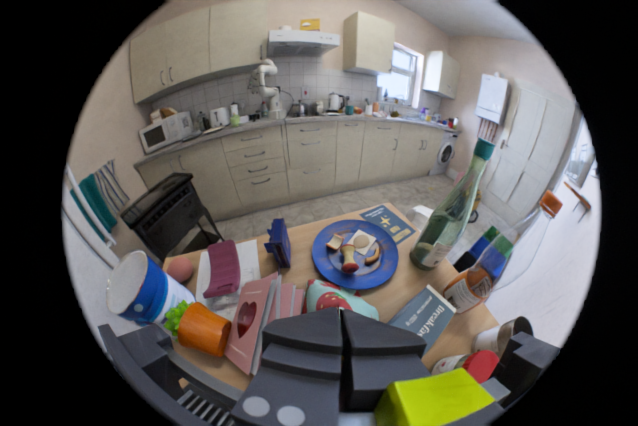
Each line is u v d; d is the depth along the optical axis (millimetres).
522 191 1197
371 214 473
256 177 1324
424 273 313
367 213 476
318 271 324
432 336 151
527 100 702
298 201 1755
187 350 147
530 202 1092
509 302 341
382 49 1102
